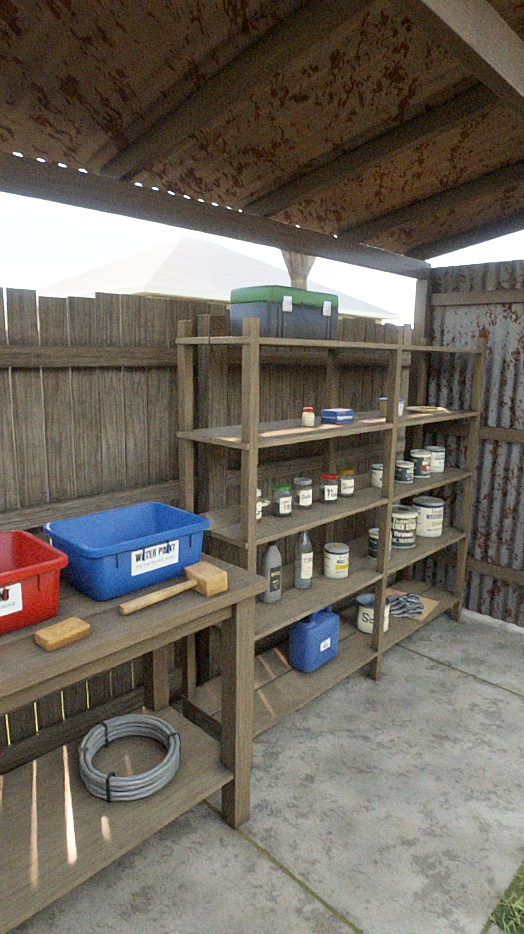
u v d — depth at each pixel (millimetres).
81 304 1947
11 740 1998
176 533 1599
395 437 2446
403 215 2558
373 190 2328
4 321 1769
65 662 1220
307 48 1267
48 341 1882
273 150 1898
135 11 1188
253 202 2316
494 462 3149
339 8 1153
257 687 2332
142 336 2144
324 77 1525
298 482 2266
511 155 2123
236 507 2296
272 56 1296
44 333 1868
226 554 2659
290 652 2478
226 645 1697
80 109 1522
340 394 3115
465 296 3096
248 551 1874
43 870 1397
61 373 1933
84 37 1263
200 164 1942
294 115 1705
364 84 1559
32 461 1906
